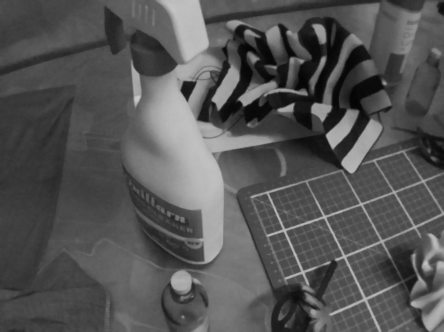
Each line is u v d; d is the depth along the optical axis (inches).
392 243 16.32
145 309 14.79
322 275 15.52
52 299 13.32
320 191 18.07
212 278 15.64
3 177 18.58
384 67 22.25
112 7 9.70
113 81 23.08
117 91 22.52
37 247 16.24
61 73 23.71
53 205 17.61
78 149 19.80
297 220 17.13
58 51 24.94
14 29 22.55
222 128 20.64
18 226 16.82
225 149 19.76
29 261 15.78
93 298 14.34
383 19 20.57
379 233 16.65
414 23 19.81
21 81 23.39
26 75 23.75
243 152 19.67
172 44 9.11
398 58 21.53
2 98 22.35
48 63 24.43
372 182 18.37
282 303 13.54
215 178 12.94
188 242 14.51
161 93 10.93
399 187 18.17
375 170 18.81
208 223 13.76
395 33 20.43
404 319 14.15
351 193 17.99
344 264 15.79
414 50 25.63
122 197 18.01
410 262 15.71
